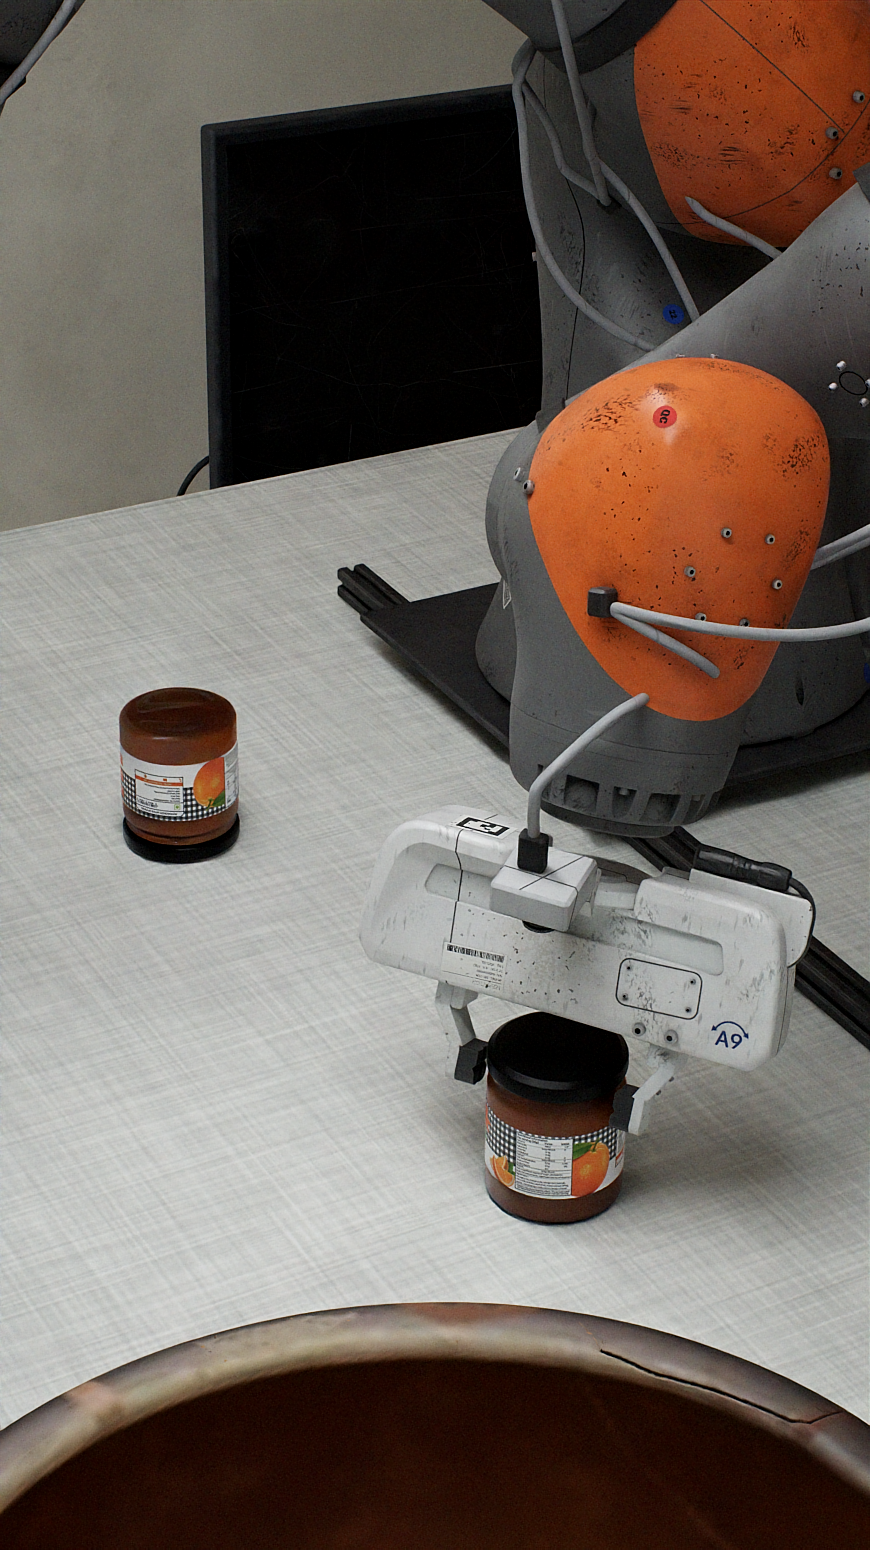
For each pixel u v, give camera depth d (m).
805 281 1.381
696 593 1.312
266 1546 1.123
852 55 1.605
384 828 1.758
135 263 2.572
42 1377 1.340
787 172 1.617
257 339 2.411
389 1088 1.534
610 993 1.391
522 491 1.353
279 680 1.915
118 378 2.613
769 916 1.366
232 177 2.339
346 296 2.430
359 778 1.808
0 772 1.808
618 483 1.304
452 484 2.181
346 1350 1.111
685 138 1.610
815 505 1.327
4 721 1.863
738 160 1.613
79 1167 1.473
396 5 2.574
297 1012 1.592
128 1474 1.090
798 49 1.588
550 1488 1.129
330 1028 1.579
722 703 1.344
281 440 2.462
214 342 2.400
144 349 2.611
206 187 2.346
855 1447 1.063
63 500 2.641
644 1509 1.119
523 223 2.473
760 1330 1.374
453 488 2.174
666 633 1.318
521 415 2.555
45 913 1.673
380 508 2.143
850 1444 1.065
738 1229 1.438
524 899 1.317
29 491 2.622
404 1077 1.542
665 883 1.377
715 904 1.369
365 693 1.902
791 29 1.585
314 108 2.582
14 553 2.071
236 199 2.349
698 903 1.371
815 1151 1.492
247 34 2.525
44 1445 1.060
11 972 1.621
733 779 1.762
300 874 1.712
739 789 1.803
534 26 1.587
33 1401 1.326
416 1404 1.124
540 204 1.761
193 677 1.917
